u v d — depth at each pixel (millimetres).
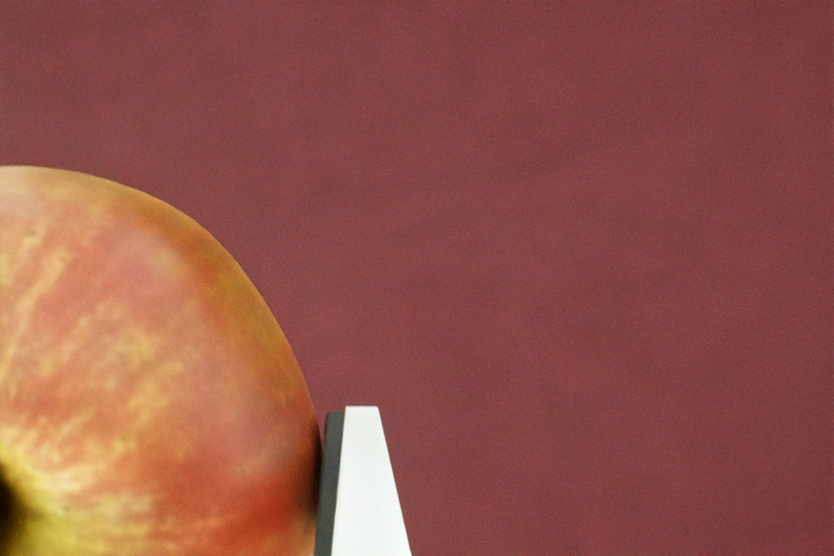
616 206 294
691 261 287
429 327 295
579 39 306
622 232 292
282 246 308
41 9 338
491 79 308
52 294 176
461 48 311
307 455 192
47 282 177
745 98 294
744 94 294
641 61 301
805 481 271
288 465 187
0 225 181
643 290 288
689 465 276
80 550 175
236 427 180
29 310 175
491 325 293
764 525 270
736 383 278
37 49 335
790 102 292
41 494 175
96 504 174
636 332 286
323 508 184
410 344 295
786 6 298
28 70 334
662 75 299
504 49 309
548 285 292
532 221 297
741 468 274
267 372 187
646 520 275
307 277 304
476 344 292
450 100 309
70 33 335
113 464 174
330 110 314
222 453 179
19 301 176
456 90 309
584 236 293
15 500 179
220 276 189
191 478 177
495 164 302
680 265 287
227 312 185
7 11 340
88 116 327
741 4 300
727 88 296
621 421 281
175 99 324
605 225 293
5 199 185
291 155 313
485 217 299
